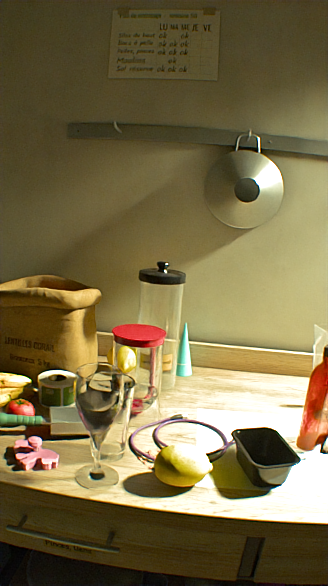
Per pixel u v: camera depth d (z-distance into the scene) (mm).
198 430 904
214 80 1091
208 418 958
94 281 1269
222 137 1124
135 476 733
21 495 682
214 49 1069
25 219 1252
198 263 1217
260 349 1224
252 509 658
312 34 1024
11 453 764
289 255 1178
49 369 1028
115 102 1141
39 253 1271
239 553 692
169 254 1222
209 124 1124
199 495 691
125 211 1210
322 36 1021
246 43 1056
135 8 1068
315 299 1196
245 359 1232
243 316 1235
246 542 706
